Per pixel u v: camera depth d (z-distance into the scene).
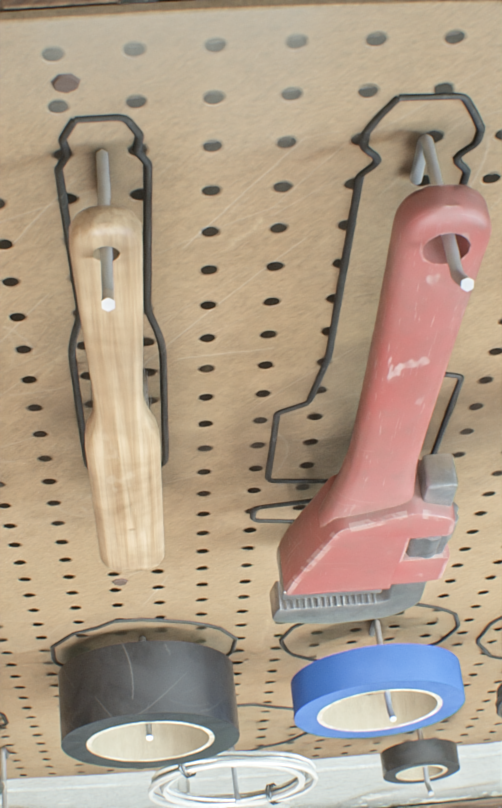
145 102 0.470
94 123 0.469
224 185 0.506
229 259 0.548
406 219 0.460
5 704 1.022
